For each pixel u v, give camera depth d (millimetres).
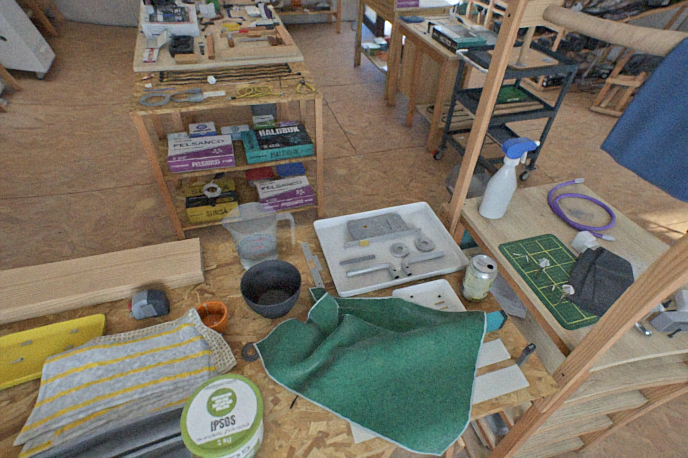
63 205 2352
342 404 753
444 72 2553
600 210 1141
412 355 809
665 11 4072
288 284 937
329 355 800
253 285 914
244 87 1836
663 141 626
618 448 1500
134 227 2239
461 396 776
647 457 1496
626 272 940
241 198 2312
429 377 802
